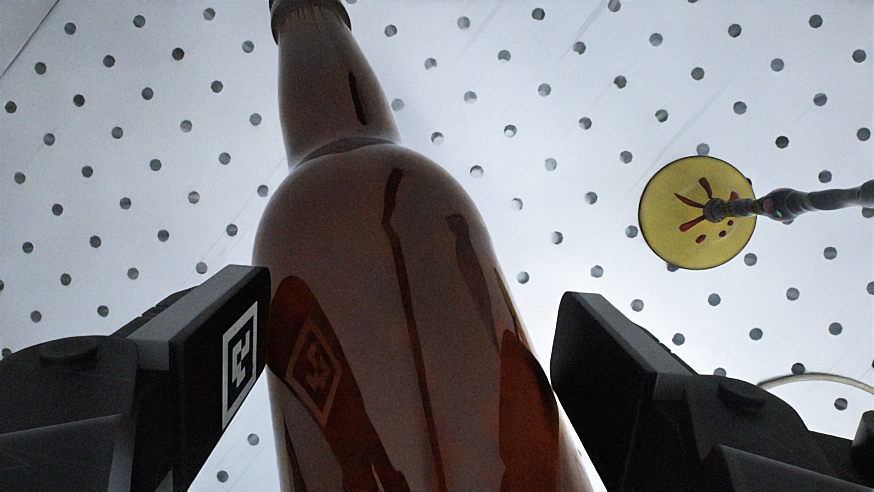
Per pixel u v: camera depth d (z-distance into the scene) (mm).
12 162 244
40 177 243
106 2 238
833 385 225
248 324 83
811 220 223
